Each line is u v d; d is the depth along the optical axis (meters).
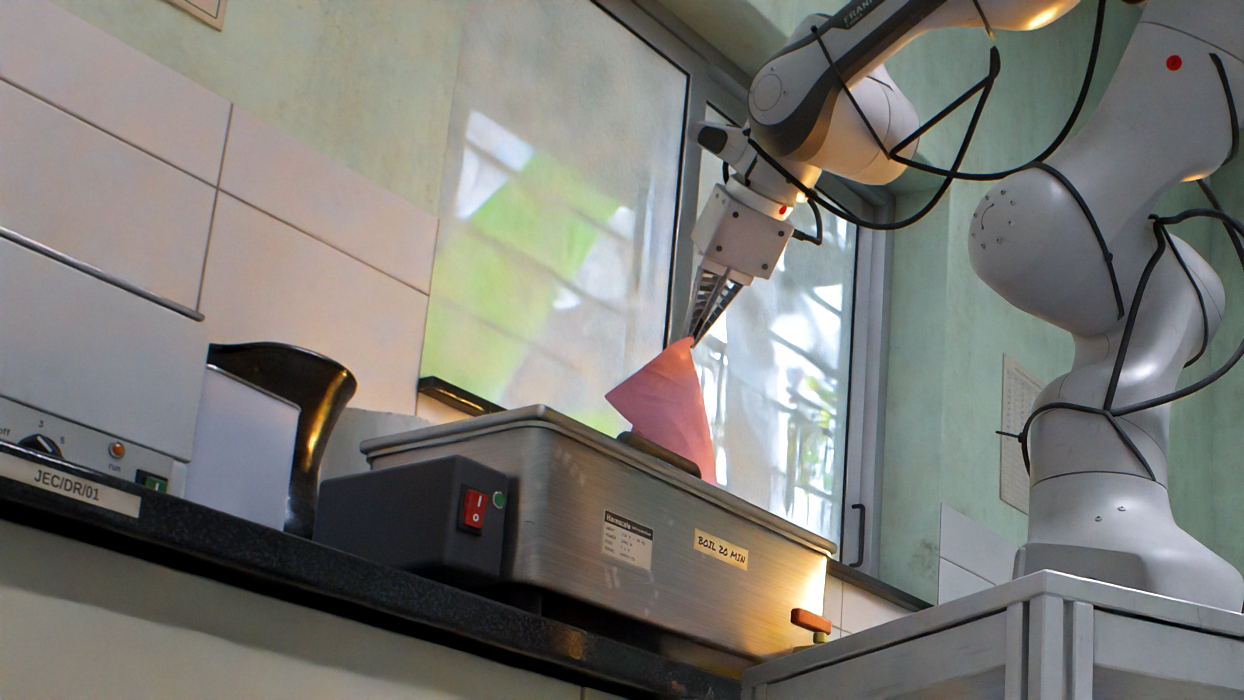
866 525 3.043
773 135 1.525
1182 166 1.329
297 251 1.786
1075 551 1.261
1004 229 1.294
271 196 1.760
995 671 1.084
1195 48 1.309
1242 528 4.228
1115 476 1.296
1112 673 1.083
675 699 1.347
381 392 1.880
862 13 1.483
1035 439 1.338
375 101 1.903
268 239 1.752
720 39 2.705
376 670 1.094
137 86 1.617
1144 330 1.366
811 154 1.545
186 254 1.659
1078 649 1.050
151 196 1.625
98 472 0.898
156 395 1.126
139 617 0.939
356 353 1.851
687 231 2.627
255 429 1.255
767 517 1.509
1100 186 1.308
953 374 3.104
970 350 3.172
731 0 2.599
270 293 1.750
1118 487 1.293
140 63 1.622
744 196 1.668
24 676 0.873
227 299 1.700
